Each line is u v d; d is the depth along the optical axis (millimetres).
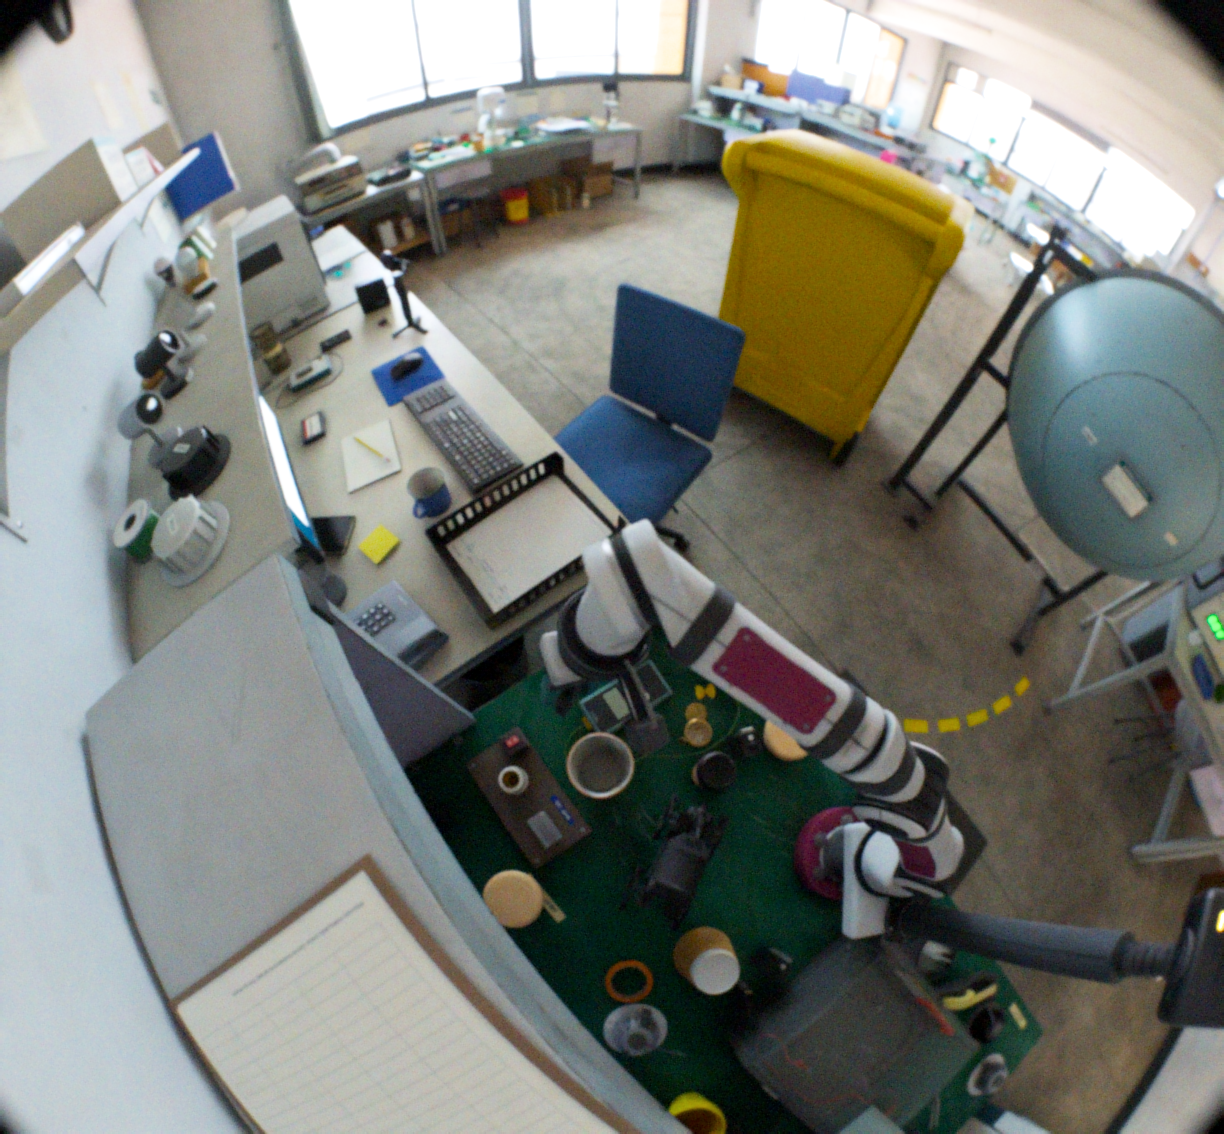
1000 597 1790
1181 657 852
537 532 1008
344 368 1294
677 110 3407
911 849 354
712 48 2713
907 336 1582
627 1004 614
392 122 2317
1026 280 942
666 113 3399
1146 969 125
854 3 2332
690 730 821
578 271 2839
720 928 674
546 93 2720
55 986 78
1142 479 654
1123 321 595
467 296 2712
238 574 388
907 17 2169
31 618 210
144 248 676
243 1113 117
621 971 642
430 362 1277
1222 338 374
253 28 996
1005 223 4864
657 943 665
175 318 507
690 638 264
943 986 566
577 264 2890
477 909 244
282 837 213
